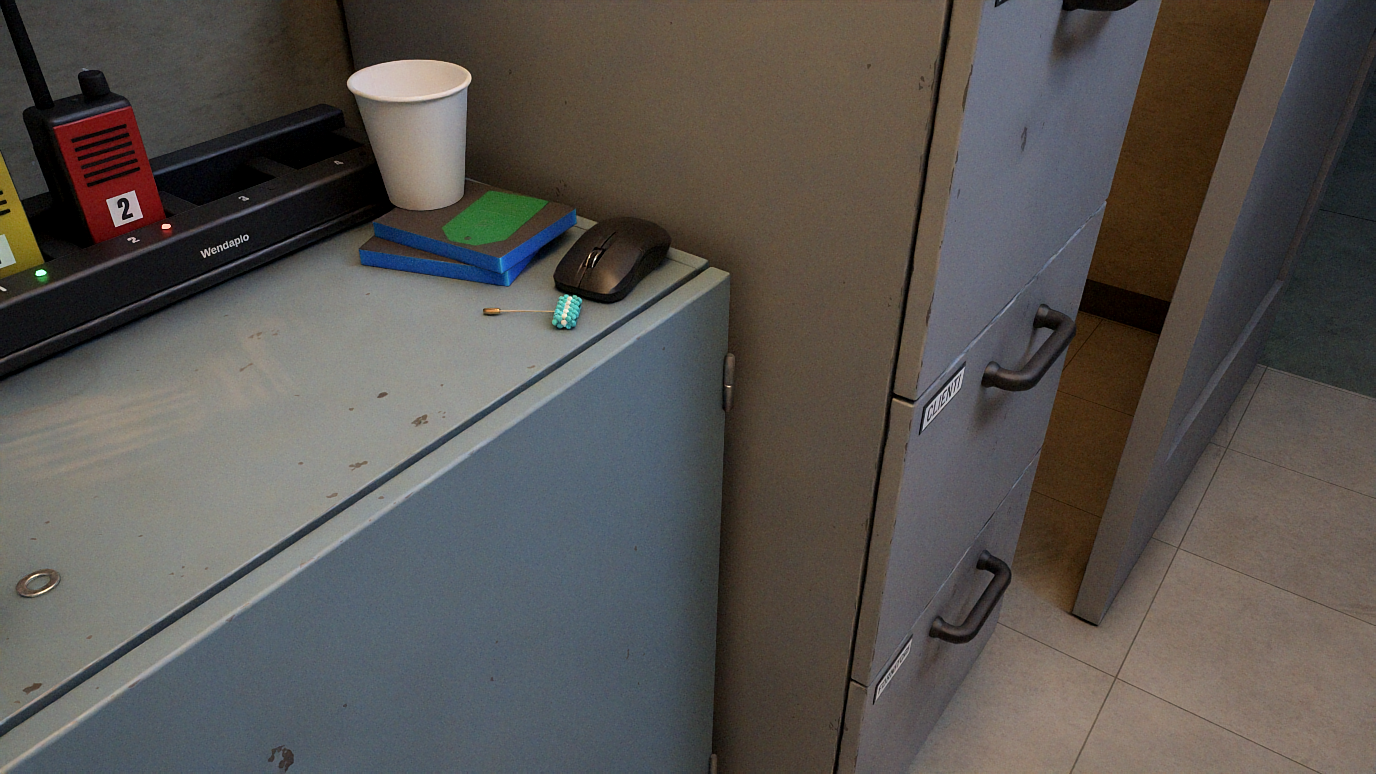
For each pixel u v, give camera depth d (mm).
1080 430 1978
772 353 851
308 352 693
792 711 1062
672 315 749
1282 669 1514
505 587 693
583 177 884
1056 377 1213
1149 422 1365
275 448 609
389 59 959
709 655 1032
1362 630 1579
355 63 990
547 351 698
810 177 751
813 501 903
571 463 707
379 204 852
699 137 792
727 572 1019
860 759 1056
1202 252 1227
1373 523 1775
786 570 966
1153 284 2225
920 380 785
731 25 731
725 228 819
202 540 545
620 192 867
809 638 992
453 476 608
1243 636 1564
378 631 601
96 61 817
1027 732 1416
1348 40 1498
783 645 1021
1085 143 944
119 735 478
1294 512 1795
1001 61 688
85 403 642
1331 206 2813
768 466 916
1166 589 1640
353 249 815
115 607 507
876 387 804
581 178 886
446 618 650
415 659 639
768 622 1018
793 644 1011
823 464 875
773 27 713
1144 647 1542
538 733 799
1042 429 1253
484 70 894
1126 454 1407
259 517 560
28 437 615
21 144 794
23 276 669
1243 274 1540
